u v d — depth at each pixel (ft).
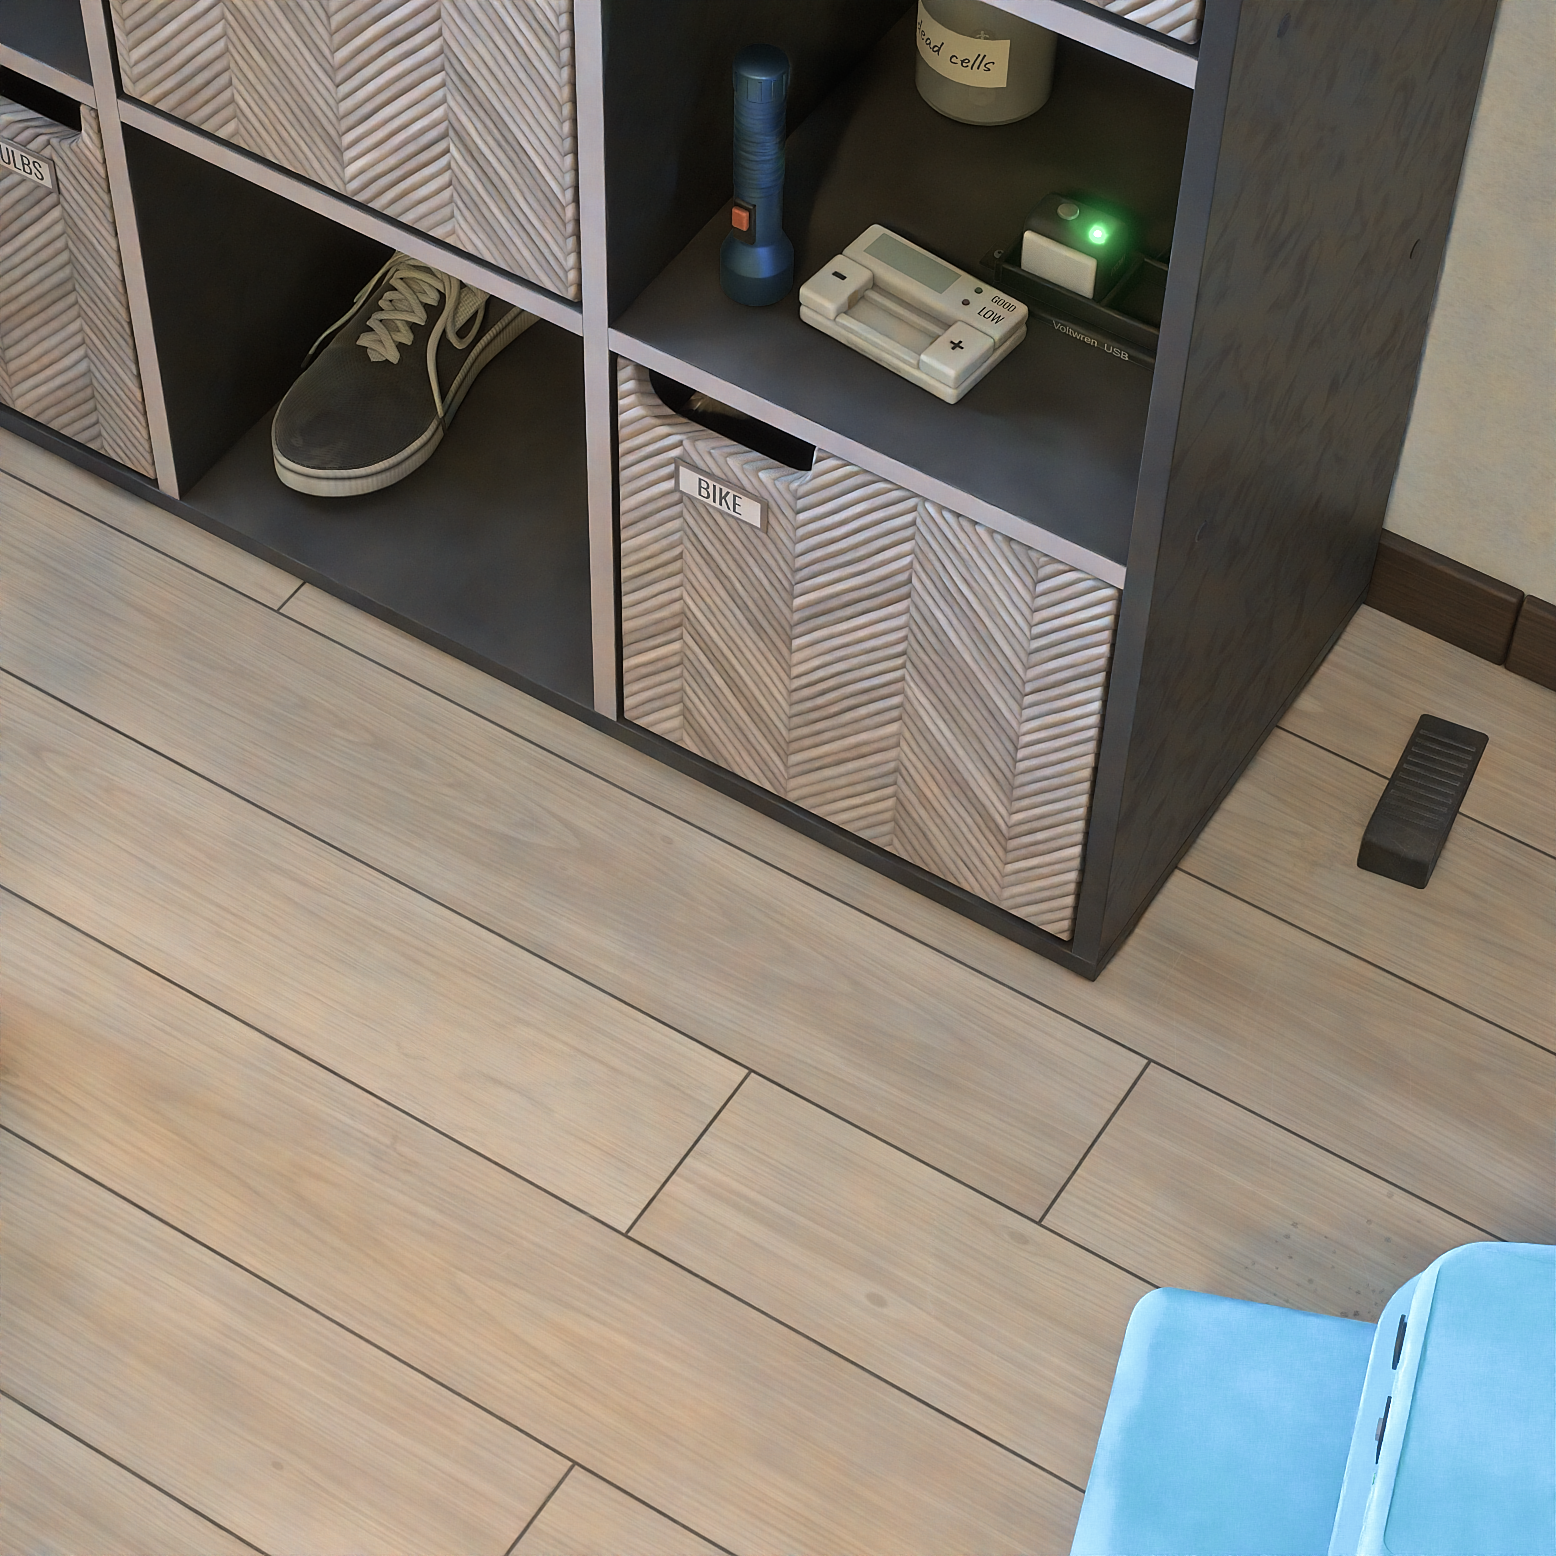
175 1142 6.469
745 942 6.768
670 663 6.742
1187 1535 5.237
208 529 7.309
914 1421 6.156
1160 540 5.747
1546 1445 4.982
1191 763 6.589
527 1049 6.609
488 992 6.685
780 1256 6.351
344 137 6.208
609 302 6.120
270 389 7.424
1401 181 6.072
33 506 7.407
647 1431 6.134
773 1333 6.256
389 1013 6.651
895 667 6.368
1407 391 6.790
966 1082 6.585
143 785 6.967
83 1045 6.594
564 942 6.759
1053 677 6.143
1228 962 6.763
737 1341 6.244
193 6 6.192
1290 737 7.101
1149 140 6.478
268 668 7.154
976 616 6.145
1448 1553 4.890
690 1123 6.518
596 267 6.065
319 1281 6.300
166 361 7.025
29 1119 6.493
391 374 7.289
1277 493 6.268
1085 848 6.448
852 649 6.402
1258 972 6.750
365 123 6.150
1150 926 6.811
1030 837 6.490
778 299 6.193
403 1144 6.477
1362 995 6.723
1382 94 5.731
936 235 6.314
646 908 6.812
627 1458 6.102
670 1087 6.564
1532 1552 4.881
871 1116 6.535
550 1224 6.381
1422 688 7.186
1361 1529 5.067
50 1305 6.259
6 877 6.824
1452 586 7.137
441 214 6.204
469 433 7.434
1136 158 6.448
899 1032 6.650
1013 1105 6.556
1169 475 5.632
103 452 7.344
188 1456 6.087
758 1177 6.450
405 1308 6.271
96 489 7.440
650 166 6.027
